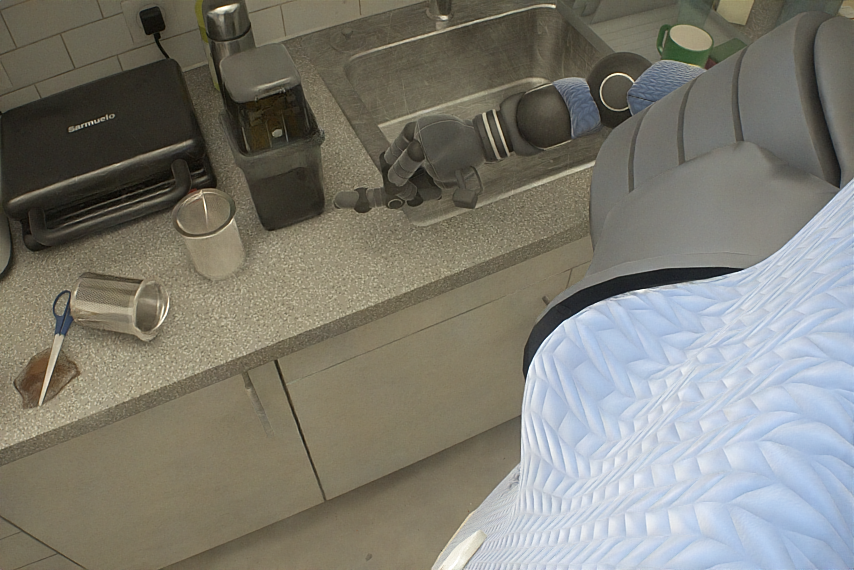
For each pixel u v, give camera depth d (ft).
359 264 3.167
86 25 3.526
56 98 3.315
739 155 0.686
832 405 0.251
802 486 0.233
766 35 0.783
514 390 4.919
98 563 4.218
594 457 0.553
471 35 4.288
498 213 3.327
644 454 0.418
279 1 3.952
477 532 0.859
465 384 4.461
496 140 2.680
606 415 0.571
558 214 3.319
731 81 0.771
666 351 0.543
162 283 2.959
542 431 0.667
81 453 3.176
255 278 3.133
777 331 0.345
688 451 0.347
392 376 3.934
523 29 4.424
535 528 0.592
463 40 4.291
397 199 2.965
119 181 3.070
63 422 2.729
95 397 2.796
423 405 4.427
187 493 3.969
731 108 0.750
